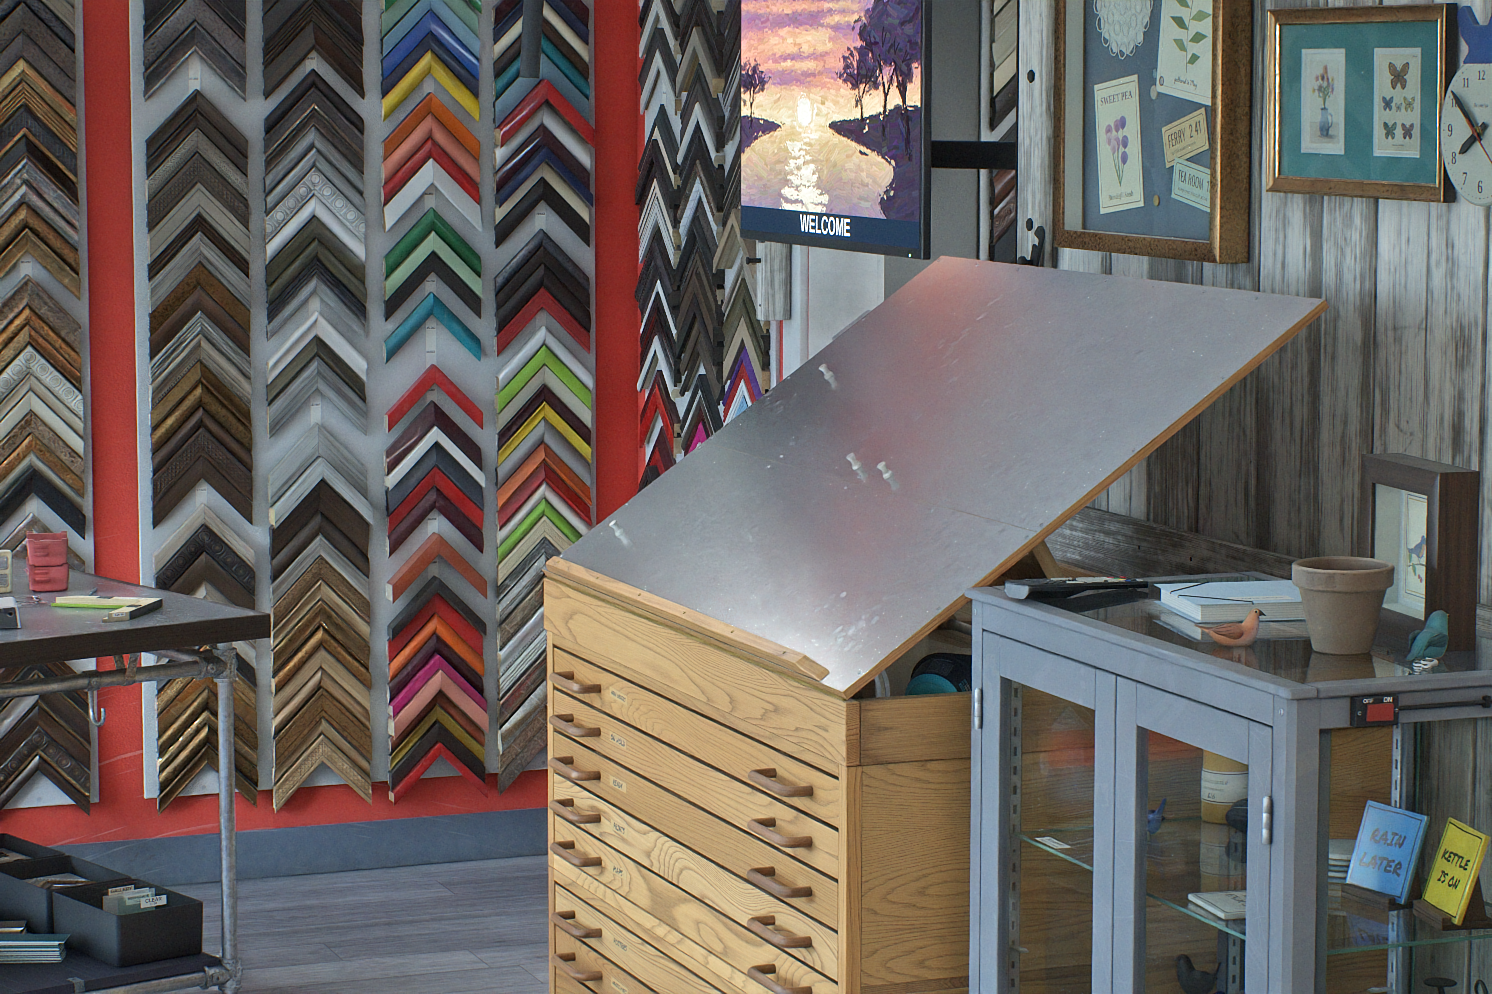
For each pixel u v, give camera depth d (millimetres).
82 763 7727
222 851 6154
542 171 7966
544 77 7940
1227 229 5397
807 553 5045
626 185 8074
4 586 6333
